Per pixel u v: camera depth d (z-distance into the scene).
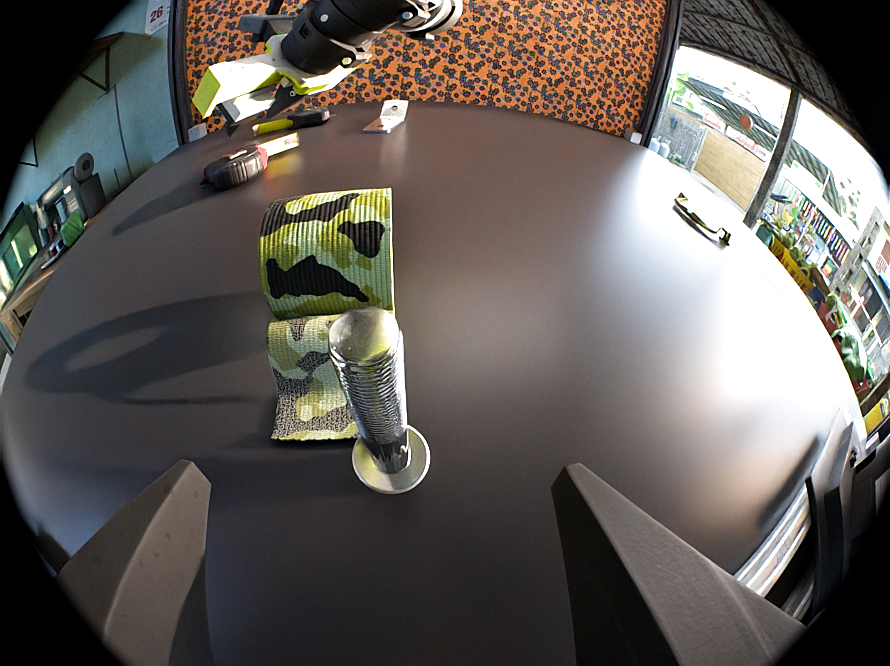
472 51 0.489
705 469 0.103
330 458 0.100
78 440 0.067
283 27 0.124
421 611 0.069
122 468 0.072
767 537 0.069
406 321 0.143
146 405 0.095
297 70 0.141
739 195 4.915
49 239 0.408
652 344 0.150
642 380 0.134
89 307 0.124
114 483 0.066
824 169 1.826
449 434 0.111
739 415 0.122
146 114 0.452
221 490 0.083
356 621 0.064
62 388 0.078
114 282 0.143
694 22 1.204
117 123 0.388
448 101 0.592
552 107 0.618
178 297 0.139
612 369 0.136
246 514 0.080
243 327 0.131
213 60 0.334
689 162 5.415
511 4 0.381
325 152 0.294
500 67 0.527
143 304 0.133
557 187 0.273
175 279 0.149
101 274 0.149
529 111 0.627
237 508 0.081
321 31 0.114
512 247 0.190
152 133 0.526
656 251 0.221
